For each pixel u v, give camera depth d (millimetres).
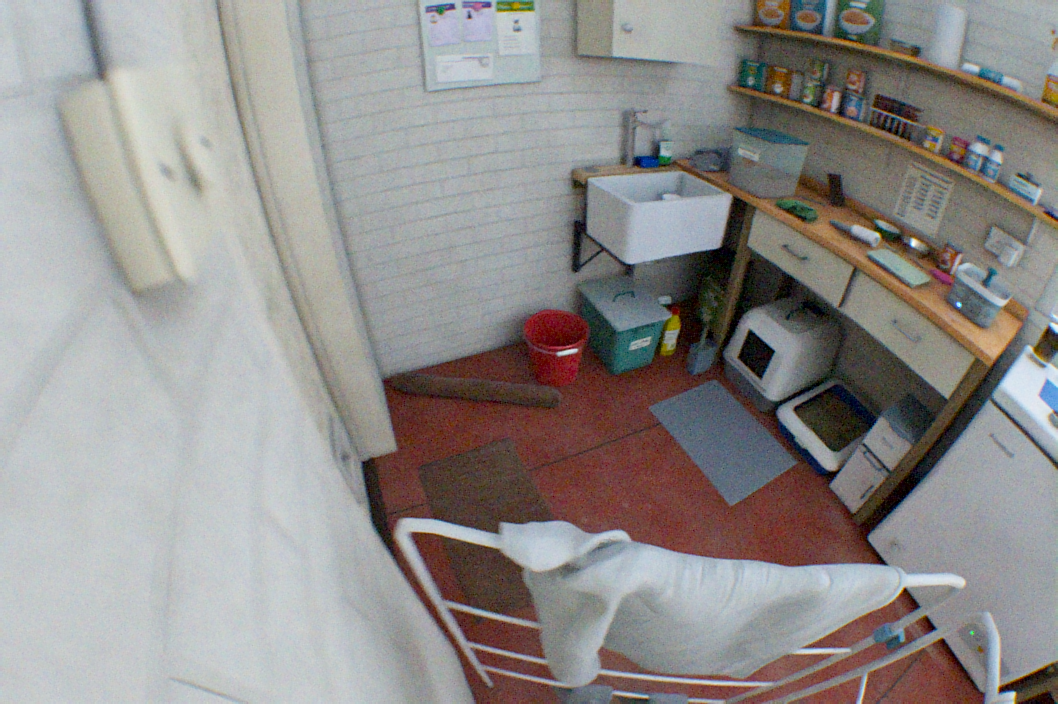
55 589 60
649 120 1716
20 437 63
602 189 1581
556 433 1796
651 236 1542
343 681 231
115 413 110
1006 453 713
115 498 98
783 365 1626
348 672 248
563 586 372
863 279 1151
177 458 145
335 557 340
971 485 829
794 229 1375
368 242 1633
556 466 1670
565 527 325
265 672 146
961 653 800
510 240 1868
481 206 1720
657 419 1830
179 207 133
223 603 140
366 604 380
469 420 1864
